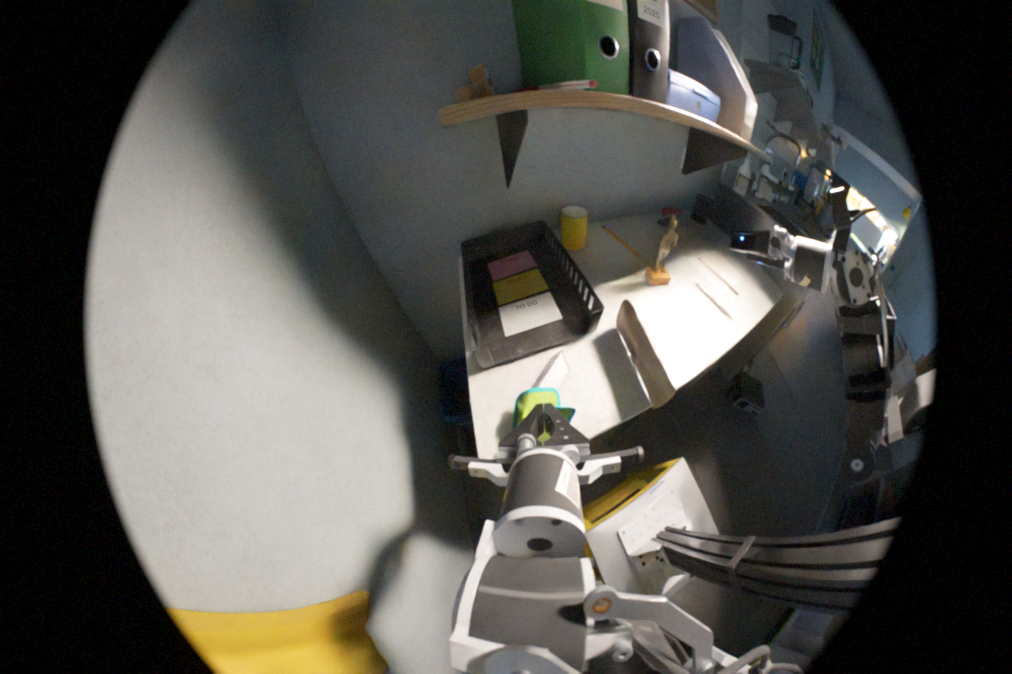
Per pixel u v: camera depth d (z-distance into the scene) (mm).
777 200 497
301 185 246
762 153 205
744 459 561
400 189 440
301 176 242
